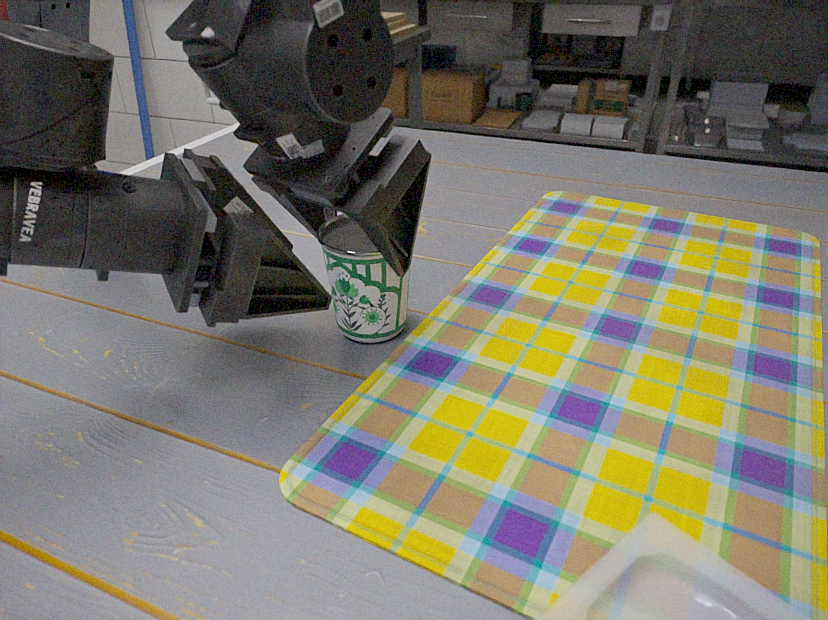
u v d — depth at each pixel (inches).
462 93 130.67
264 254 15.89
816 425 16.68
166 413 17.71
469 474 15.39
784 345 19.82
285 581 13.10
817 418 16.91
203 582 13.11
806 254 25.15
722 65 181.12
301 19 11.29
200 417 17.55
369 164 16.08
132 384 18.87
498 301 22.42
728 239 26.45
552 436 16.48
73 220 13.66
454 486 15.07
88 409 17.92
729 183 32.40
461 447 16.19
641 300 22.31
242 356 20.01
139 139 68.22
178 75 61.89
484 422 16.99
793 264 24.45
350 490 15.02
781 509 14.33
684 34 108.90
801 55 171.91
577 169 34.61
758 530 13.85
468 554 13.44
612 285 23.27
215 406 17.94
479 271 24.37
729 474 15.26
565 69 197.20
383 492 14.95
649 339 20.23
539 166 35.14
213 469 15.85
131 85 64.81
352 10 11.64
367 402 17.78
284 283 16.68
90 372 19.42
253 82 12.68
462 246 26.58
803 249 25.54
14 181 13.19
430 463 15.73
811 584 12.70
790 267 24.24
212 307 14.98
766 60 175.60
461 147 38.37
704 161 35.41
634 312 21.64
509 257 25.35
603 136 123.73
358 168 15.60
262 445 16.56
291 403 18.00
